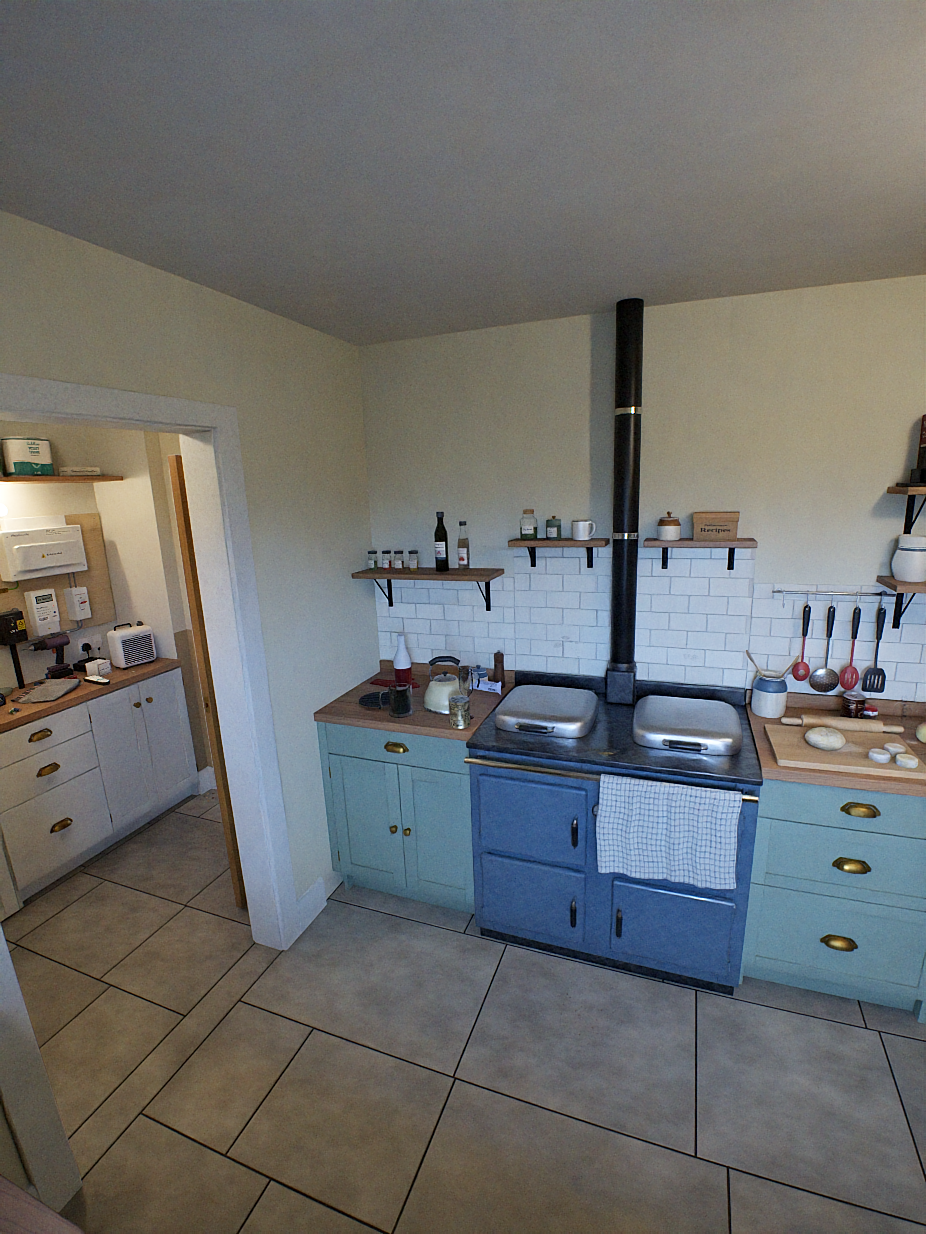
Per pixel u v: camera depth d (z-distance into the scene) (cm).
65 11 73.2
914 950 182.7
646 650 249.7
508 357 243.3
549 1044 189.4
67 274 139.4
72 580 323.2
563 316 230.2
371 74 89.7
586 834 203.9
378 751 240.7
